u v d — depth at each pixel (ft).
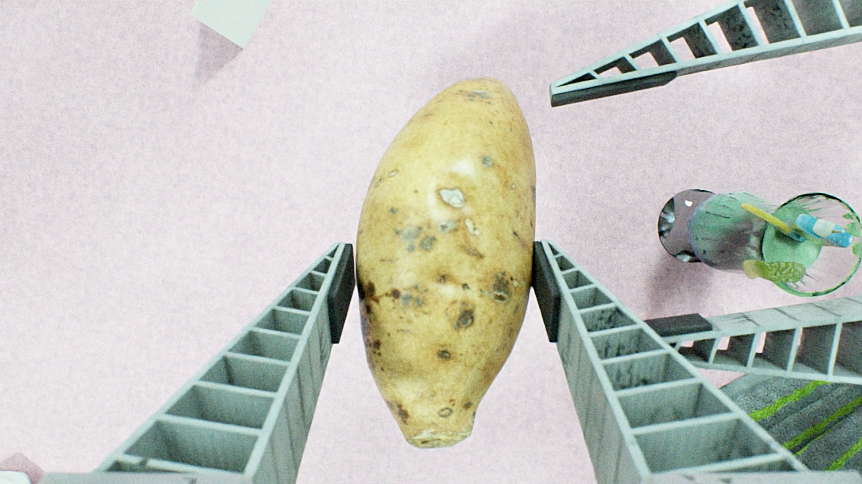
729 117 1.293
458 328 0.482
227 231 1.366
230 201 1.359
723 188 1.308
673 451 0.311
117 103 1.348
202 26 1.323
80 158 1.365
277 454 0.320
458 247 0.487
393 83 1.317
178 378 1.407
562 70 1.298
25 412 1.434
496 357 0.508
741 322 0.525
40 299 1.403
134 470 0.291
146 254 1.380
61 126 1.359
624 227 1.326
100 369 1.414
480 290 0.488
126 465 0.290
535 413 1.377
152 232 1.374
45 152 1.367
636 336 0.402
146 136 1.353
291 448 0.349
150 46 1.332
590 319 0.425
